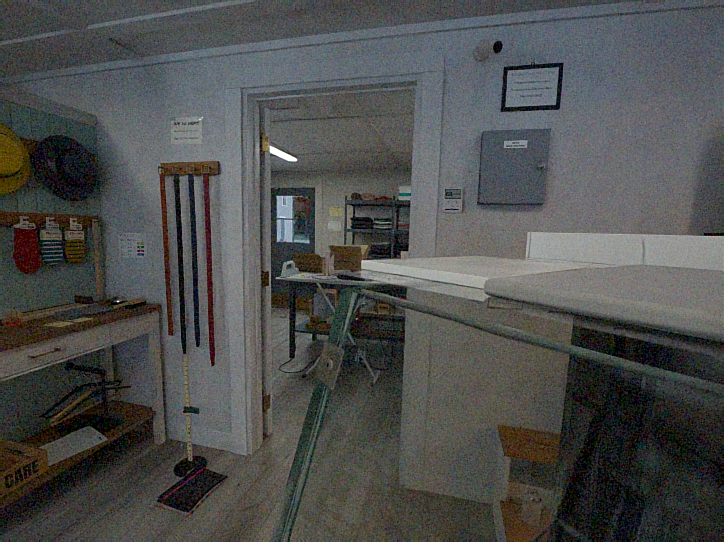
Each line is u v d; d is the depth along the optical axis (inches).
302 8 54.88
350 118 109.53
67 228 72.39
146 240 79.06
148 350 78.37
